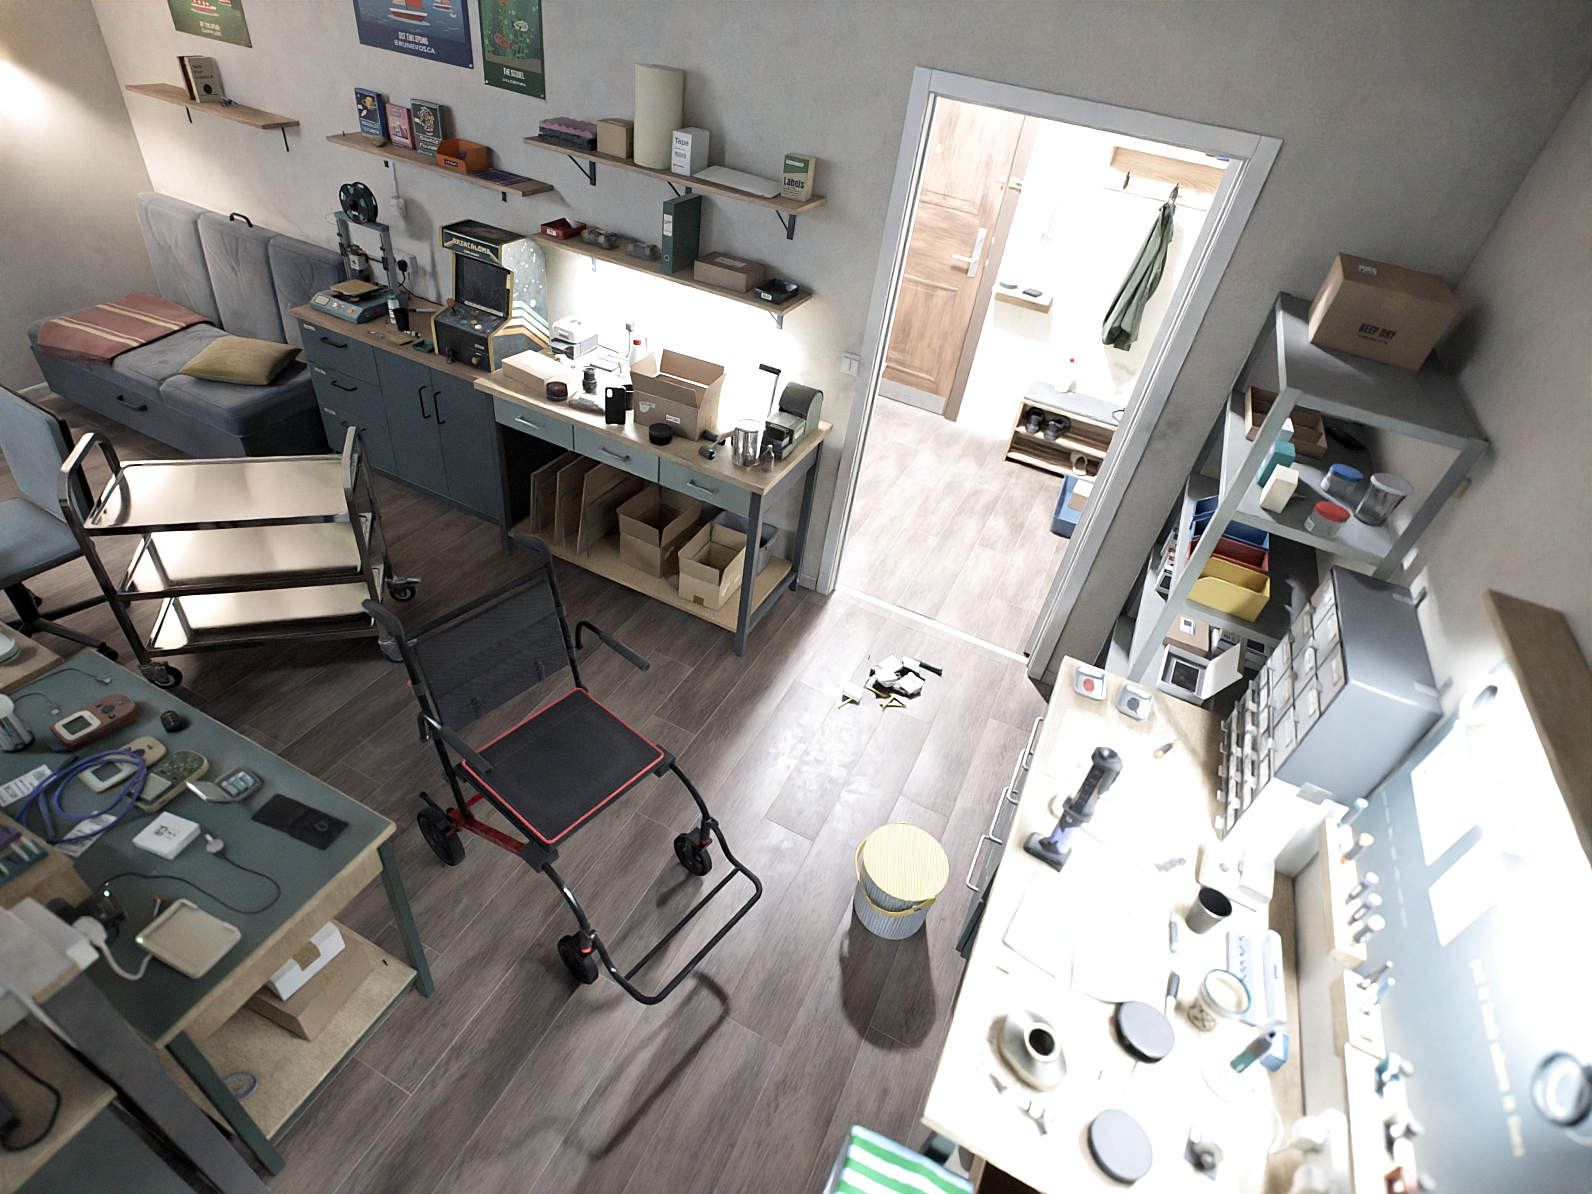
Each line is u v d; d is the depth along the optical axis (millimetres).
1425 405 1790
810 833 2772
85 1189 1373
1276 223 2341
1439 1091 1084
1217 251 2426
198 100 3717
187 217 4096
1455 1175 1002
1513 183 2084
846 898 2598
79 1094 1318
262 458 2864
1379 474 1948
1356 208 2246
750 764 2970
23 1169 1236
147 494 2634
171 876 1602
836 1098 2141
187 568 2763
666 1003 2273
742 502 2957
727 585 3398
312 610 3039
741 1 2646
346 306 3601
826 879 2642
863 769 3020
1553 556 1333
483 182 3219
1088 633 3318
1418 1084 1128
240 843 1678
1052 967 1543
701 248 3167
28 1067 1338
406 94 3383
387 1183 1879
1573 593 1247
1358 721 1531
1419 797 1402
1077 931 1609
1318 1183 1193
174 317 4183
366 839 1721
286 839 1698
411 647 3122
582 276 3478
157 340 4013
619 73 2945
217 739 1867
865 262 2917
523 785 2202
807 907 2556
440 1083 2050
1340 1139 1226
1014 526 4510
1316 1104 1377
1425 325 1912
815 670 3402
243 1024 1944
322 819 1737
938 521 4447
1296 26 2106
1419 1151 1077
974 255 4849
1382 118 2127
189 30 3703
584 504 3394
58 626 2914
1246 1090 1406
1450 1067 1082
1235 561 2172
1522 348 1721
